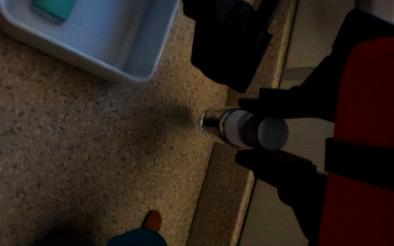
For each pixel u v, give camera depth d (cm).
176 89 29.0
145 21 24.3
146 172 27.3
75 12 21.2
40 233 21.0
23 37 17.1
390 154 8.4
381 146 8.9
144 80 20.7
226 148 31.6
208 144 32.6
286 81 29.8
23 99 19.6
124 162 25.7
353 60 10.0
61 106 21.5
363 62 9.6
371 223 9.3
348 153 10.1
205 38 11.6
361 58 9.7
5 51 18.5
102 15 22.7
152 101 27.2
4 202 19.1
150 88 26.9
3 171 19.0
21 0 18.5
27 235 20.3
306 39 29.5
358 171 9.6
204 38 11.7
